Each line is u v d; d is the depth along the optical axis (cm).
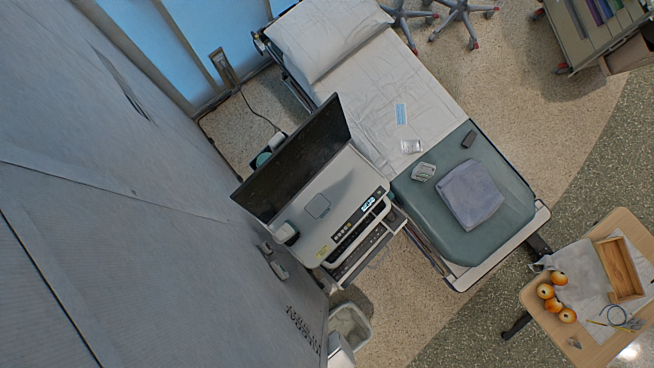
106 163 63.6
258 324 77.9
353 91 215.3
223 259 88.4
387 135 211.1
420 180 204.7
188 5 189.8
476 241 202.1
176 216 78.4
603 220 182.5
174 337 44.5
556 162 276.9
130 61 189.0
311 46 203.3
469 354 255.4
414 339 256.9
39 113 53.7
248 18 228.7
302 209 162.2
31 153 44.0
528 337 257.2
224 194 163.8
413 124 212.2
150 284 48.2
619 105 284.0
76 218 43.2
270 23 232.7
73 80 80.2
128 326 38.0
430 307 260.3
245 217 172.6
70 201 44.6
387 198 163.9
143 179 75.7
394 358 254.9
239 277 90.3
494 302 260.9
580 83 286.7
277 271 139.9
